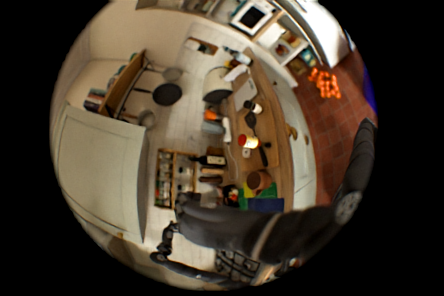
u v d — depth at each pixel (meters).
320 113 0.812
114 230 0.146
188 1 0.523
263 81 0.597
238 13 0.549
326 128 0.723
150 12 0.399
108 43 0.490
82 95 0.440
